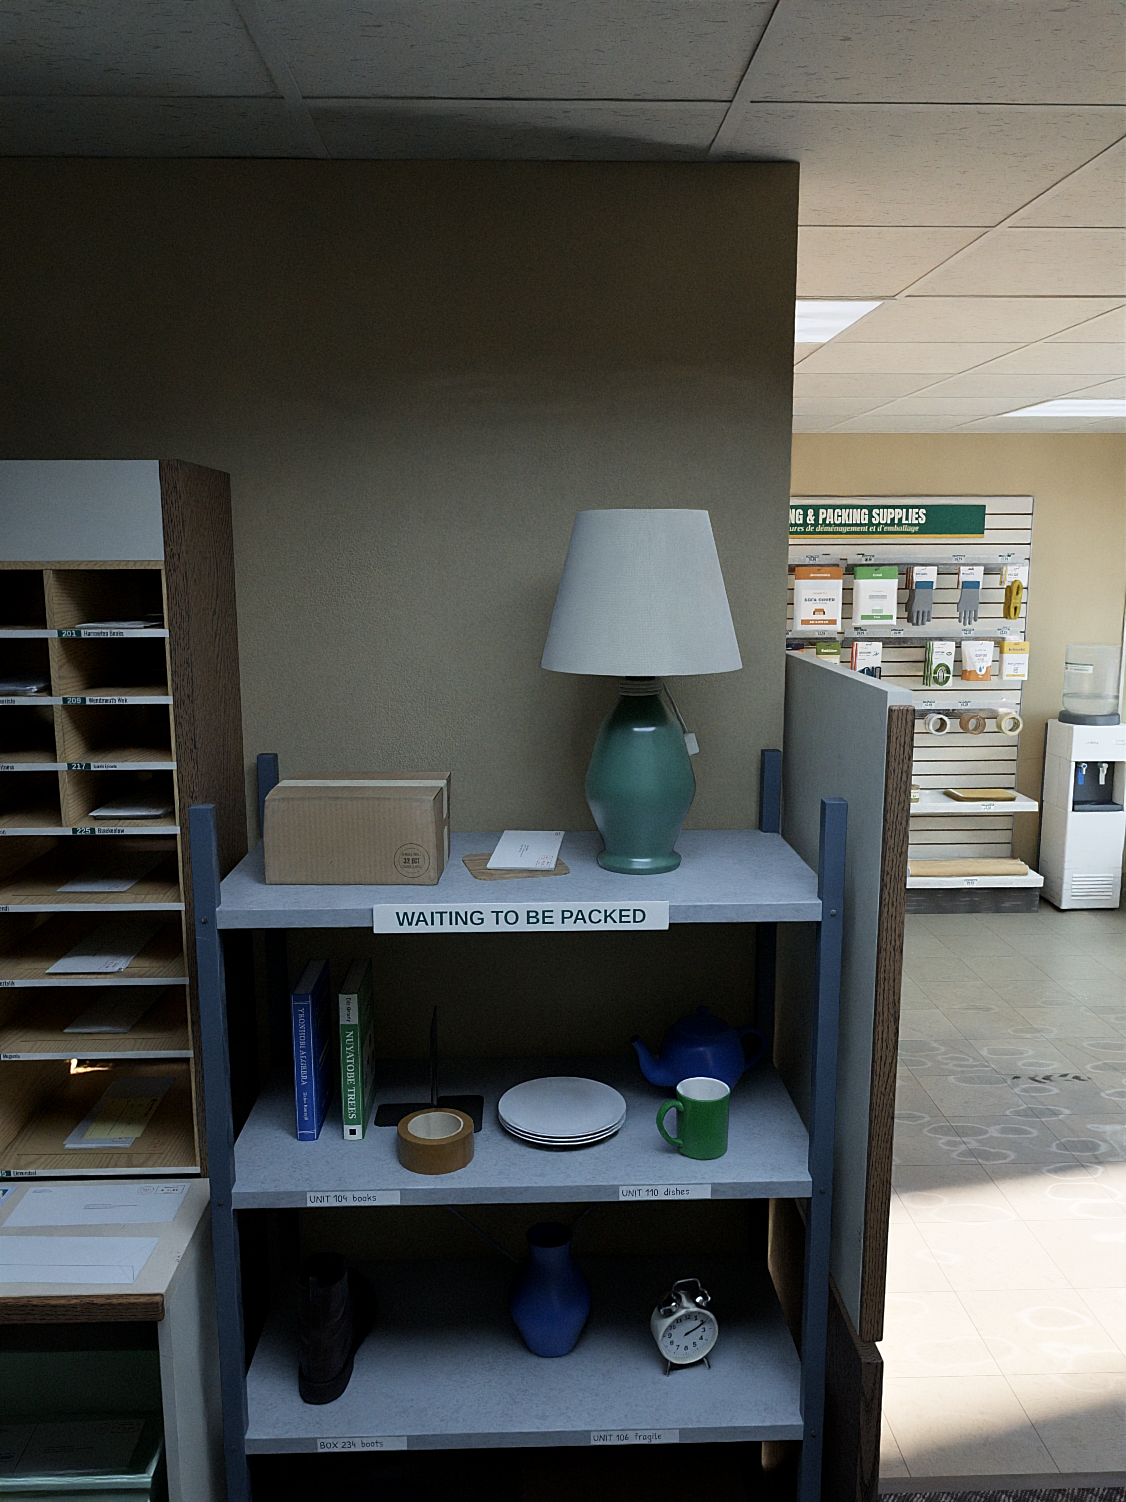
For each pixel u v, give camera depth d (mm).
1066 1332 2782
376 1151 1747
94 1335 2067
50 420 1882
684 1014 2085
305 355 1878
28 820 1753
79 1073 2128
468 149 1793
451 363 1887
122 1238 1647
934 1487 2319
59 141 1755
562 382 1897
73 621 1728
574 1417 1743
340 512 1920
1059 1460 2390
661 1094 1929
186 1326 1624
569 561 1681
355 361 1882
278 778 1976
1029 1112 3877
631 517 1614
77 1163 1813
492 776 2002
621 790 1695
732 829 2018
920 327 3216
